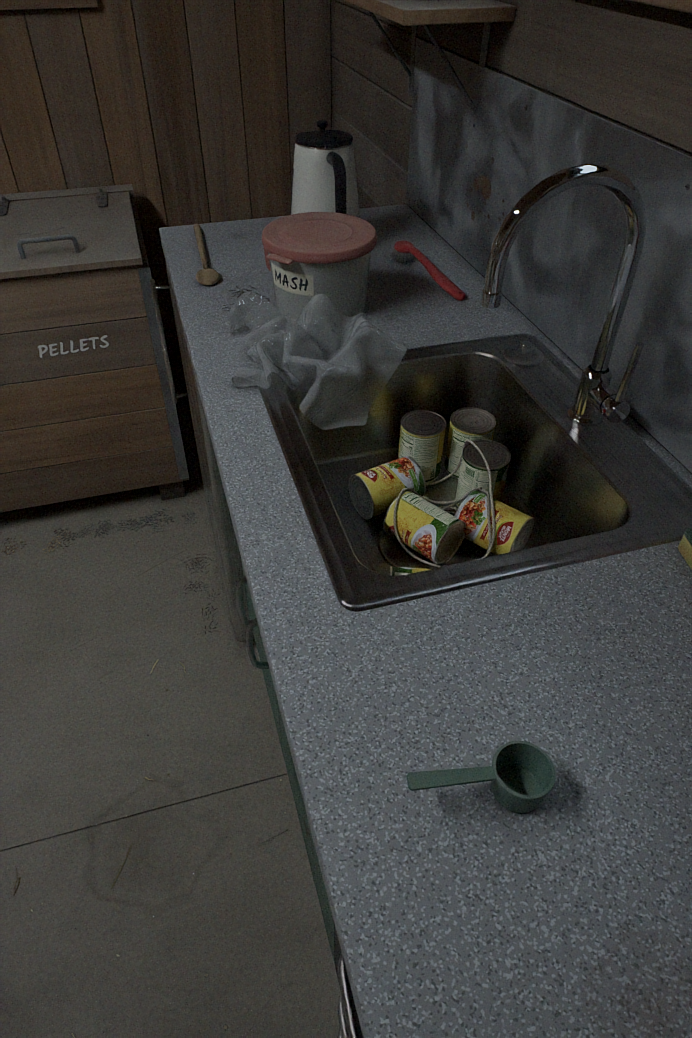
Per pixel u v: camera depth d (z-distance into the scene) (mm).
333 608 767
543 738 651
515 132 1206
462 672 706
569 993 501
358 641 734
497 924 534
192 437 2550
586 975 509
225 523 1520
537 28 1096
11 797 1540
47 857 1445
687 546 816
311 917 1363
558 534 1068
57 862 1438
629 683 697
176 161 2179
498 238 808
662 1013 492
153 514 2235
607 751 642
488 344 1209
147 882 1410
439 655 721
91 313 1788
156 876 1418
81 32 1904
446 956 518
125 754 1617
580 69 1015
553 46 1066
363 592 782
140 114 2069
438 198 1557
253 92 2115
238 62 2053
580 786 616
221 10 1960
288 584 794
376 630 745
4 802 1531
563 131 1075
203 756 1614
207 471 1507
